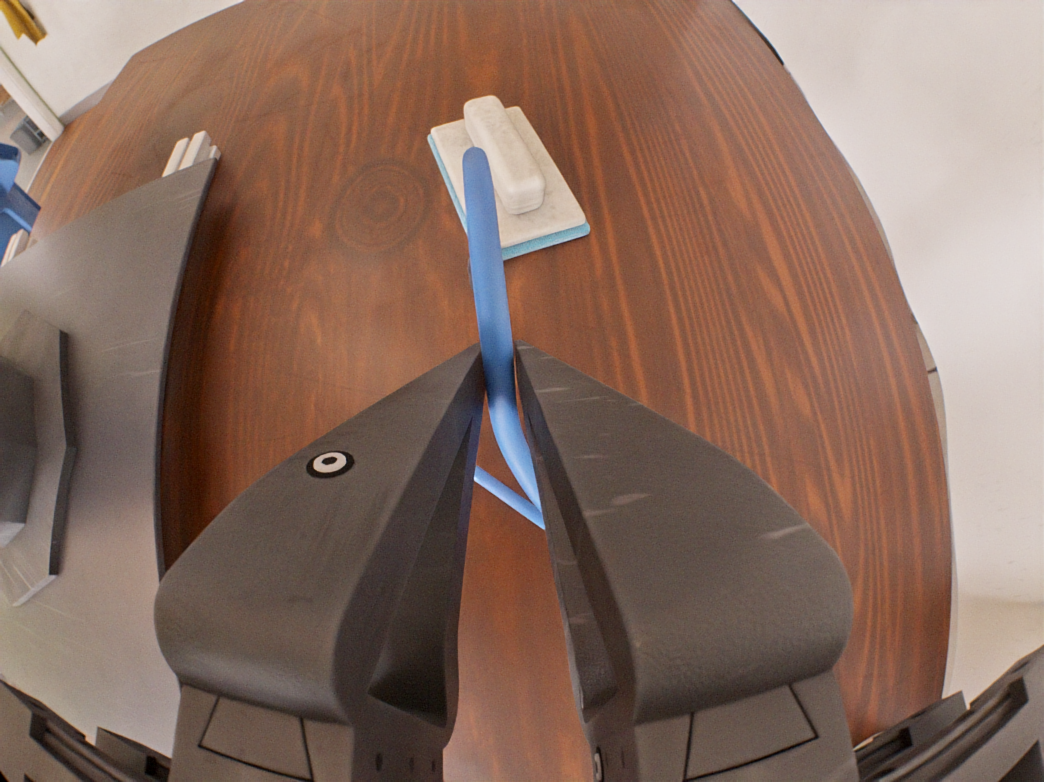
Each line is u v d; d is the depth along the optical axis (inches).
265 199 9.53
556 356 8.68
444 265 9.12
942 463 8.41
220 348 8.44
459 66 11.04
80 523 5.77
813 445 8.42
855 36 8.17
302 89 10.78
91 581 5.46
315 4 12.63
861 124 9.73
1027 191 4.57
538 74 11.01
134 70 12.20
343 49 11.40
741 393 8.65
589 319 8.92
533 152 9.39
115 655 5.08
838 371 8.91
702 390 8.63
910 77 7.00
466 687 6.94
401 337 8.66
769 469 8.25
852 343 9.14
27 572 4.86
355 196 9.56
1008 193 5.18
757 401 8.62
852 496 8.14
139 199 7.95
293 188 9.63
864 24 7.54
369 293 8.89
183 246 7.54
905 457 8.42
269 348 8.49
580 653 2.28
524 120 9.69
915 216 8.81
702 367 8.76
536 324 8.84
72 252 7.52
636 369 8.68
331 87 10.77
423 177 9.75
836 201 10.39
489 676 7.03
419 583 2.52
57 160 49.09
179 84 11.34
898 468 8.34
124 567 5.68
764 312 9.19
